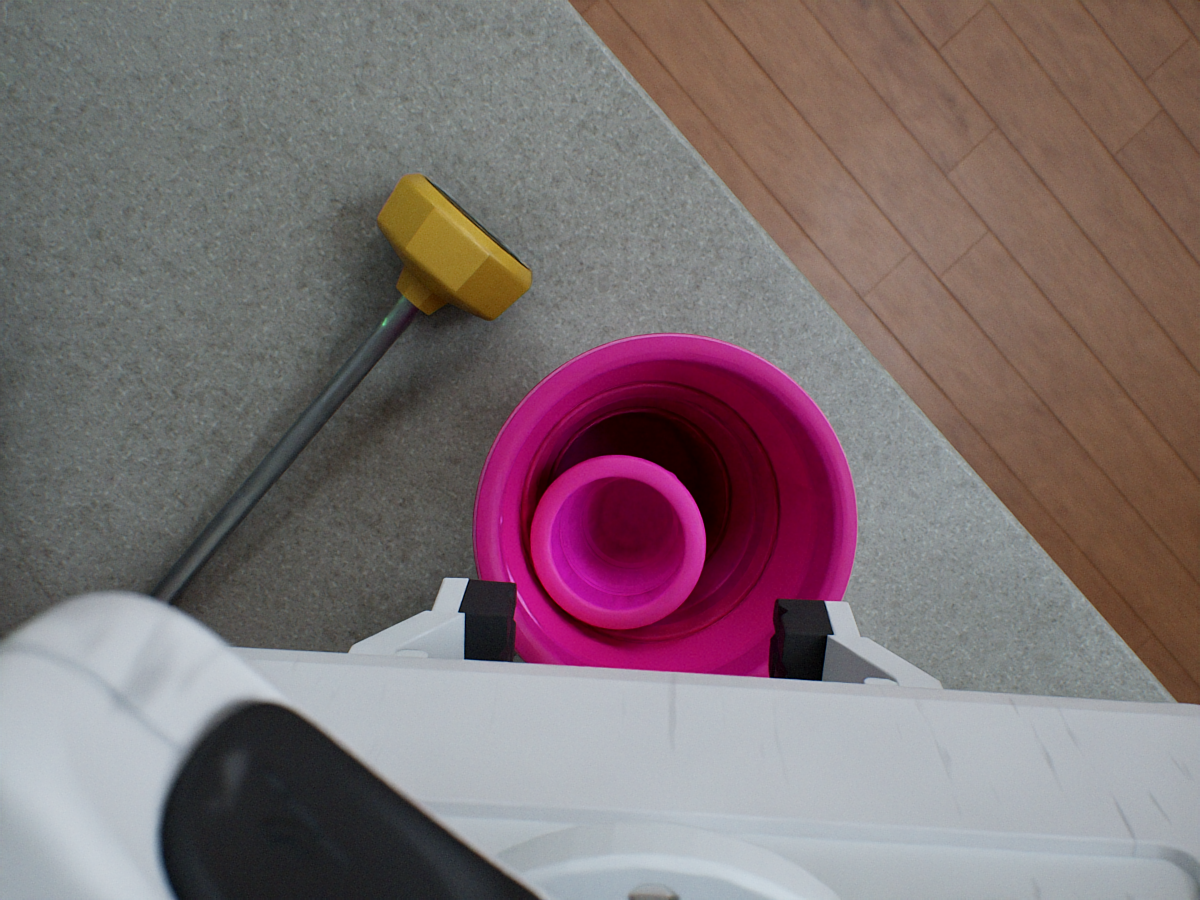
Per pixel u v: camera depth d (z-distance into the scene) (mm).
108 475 332
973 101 1263
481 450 344
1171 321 1316
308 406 323
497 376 342
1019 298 1292
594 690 184
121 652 70
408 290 313
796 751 172
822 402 355
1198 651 1362
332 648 345
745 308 349
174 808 65
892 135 1257
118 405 330
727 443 305
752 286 349
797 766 169
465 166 335
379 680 183
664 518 313
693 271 346
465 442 343
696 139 1232
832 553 265
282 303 333
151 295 329
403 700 178
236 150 327
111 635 70
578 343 344
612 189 341
